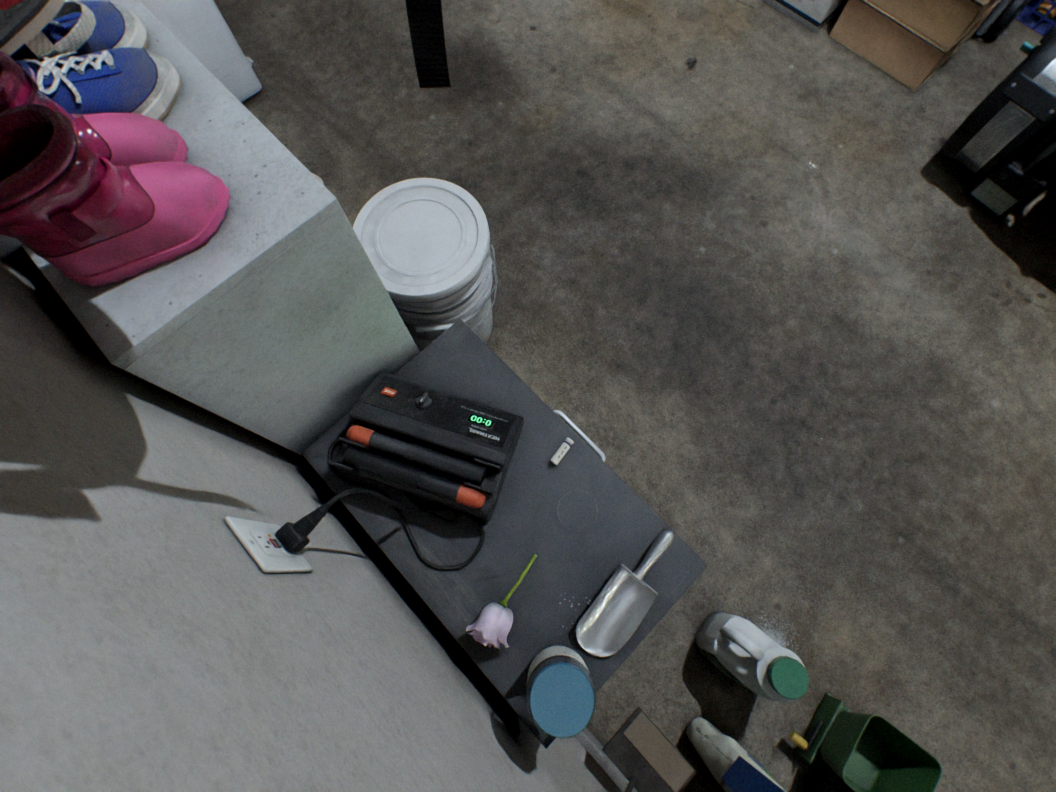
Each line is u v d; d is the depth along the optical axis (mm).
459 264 1251
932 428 1625
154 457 511
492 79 2056
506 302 1758
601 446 1608
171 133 574
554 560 868
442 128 1982
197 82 638
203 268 559
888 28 1959
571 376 1677
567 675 680
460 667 867
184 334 566
